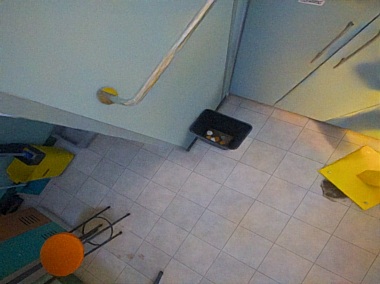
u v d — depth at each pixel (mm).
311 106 896
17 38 129
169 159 1252
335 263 950
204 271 1061
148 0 206
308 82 717
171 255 1116
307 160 1081
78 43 168
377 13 385
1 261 844
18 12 121
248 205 1091
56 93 179
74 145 1314
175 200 1183
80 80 193
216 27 411
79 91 200
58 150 1318
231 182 1139
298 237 1006
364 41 457
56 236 816
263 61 703
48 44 148
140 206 1221
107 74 220
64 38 155
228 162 1169
